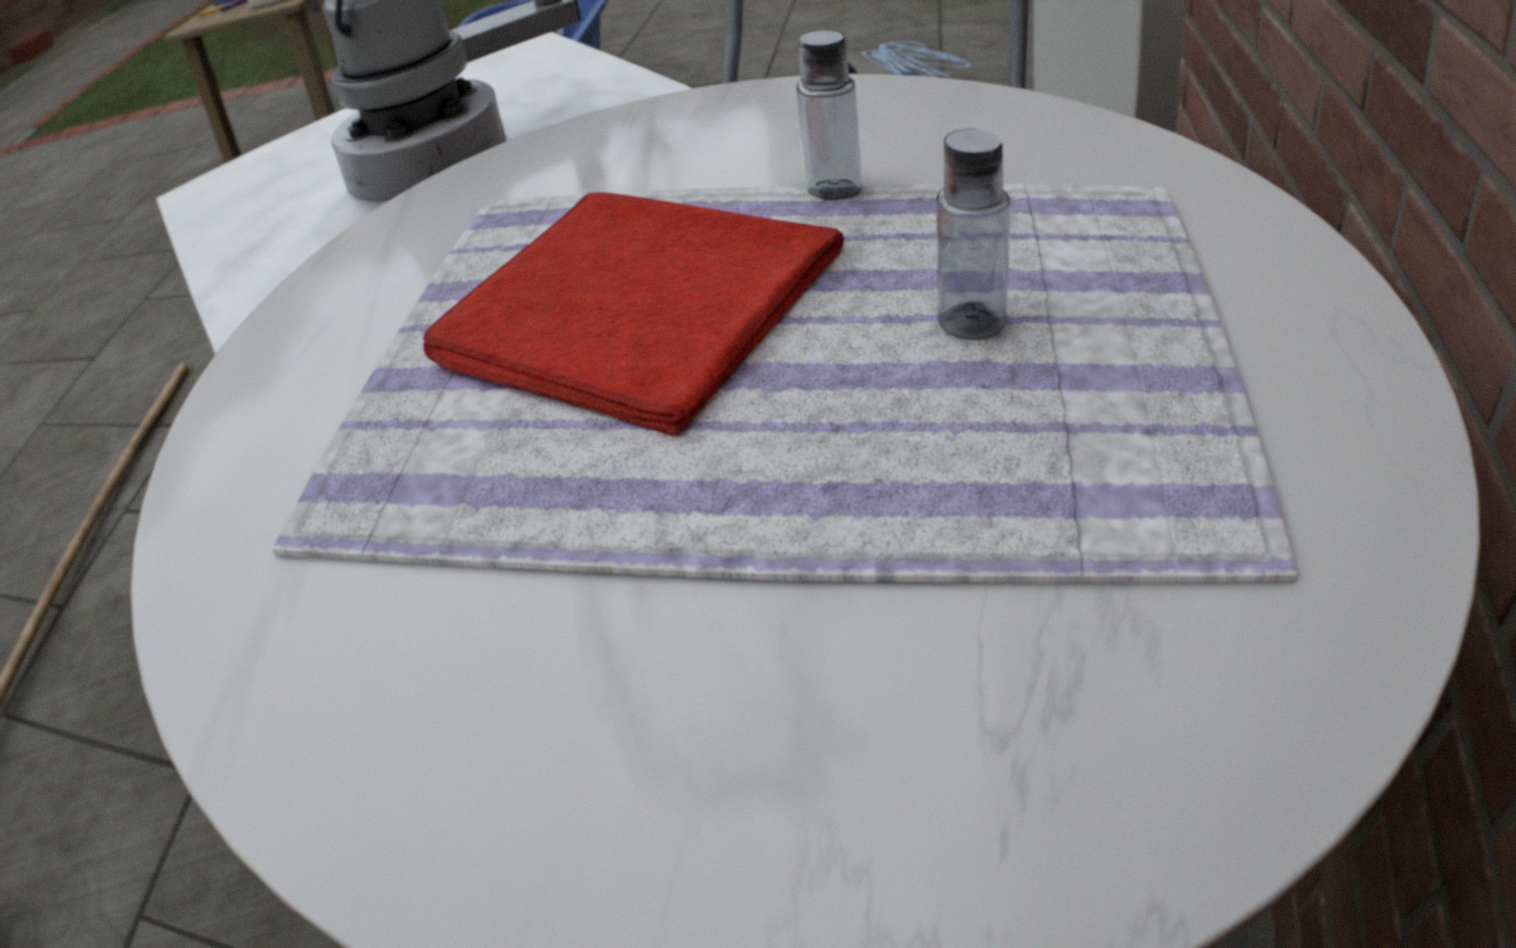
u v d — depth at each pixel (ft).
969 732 1.119
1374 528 1.247
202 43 7.273
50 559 5.002
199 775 1.157
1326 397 1.452
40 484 5.542
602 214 1.998
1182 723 1.084
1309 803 0.976
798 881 1.008
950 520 1.341
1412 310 2.256
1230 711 1.084
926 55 8.650
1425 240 2.146
